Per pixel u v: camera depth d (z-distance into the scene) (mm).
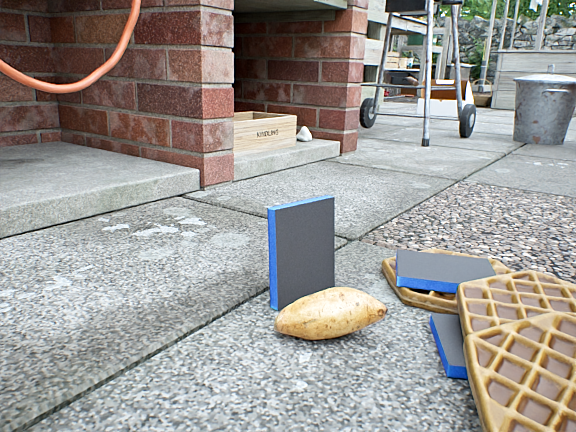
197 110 1027
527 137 2053
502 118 3262
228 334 497
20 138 1263
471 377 386
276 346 479
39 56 1264
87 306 547
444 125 2679
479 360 400
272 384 422
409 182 1241
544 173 1421
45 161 1066
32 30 1236
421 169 1416
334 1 1400
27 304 547
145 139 1144
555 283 545
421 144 1923
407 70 5676
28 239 744
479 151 1789
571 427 347
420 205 1021
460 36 9876
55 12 1244
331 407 397
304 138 1521
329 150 1522
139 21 1071
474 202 1061
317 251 577
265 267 670
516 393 370
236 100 1800
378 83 2338
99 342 478
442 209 997
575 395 371
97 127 1242
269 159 1263
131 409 386
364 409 396
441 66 6540
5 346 465
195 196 1027
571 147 1981
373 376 439
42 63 1273
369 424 380
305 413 389
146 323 516
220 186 1114
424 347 489
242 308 551
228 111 1084
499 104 4188
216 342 482
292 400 403
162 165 1077
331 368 448
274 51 1652
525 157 1698
